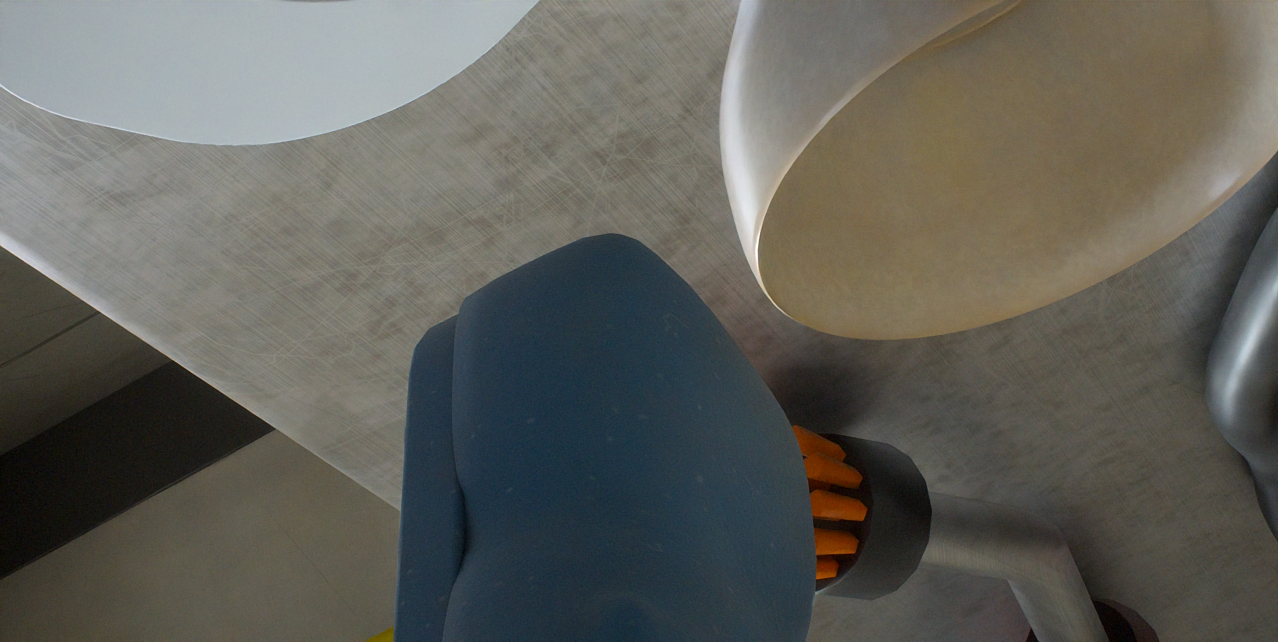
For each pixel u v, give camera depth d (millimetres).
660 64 478
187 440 2186
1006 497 684
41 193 447
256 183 465
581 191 502
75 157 442
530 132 481
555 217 506
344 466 556
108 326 2149
